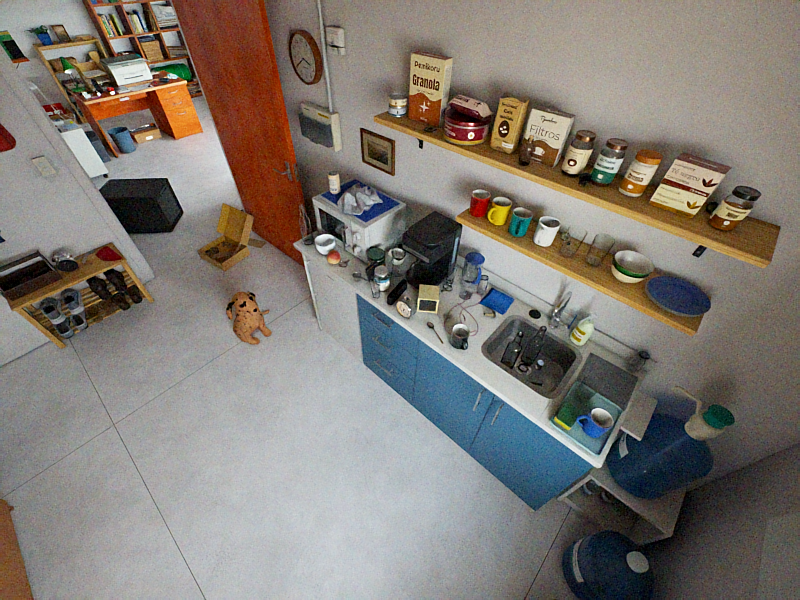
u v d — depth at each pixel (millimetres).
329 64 1906
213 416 2314
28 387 2449
